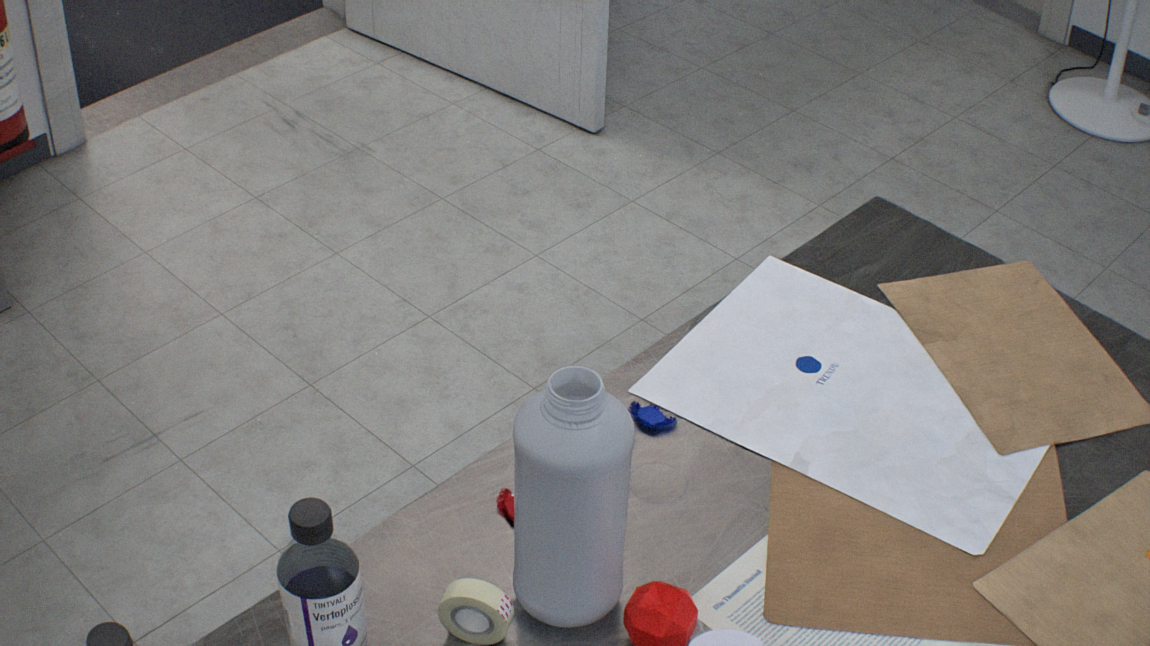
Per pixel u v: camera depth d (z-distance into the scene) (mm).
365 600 1111
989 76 3668
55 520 2382
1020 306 1413
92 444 2534
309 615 1005
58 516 2390
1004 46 3813
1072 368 1336
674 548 1158
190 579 2289
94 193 3181
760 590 1122
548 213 3121
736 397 1302
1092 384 1318
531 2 3292
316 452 2530
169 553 2332
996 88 3617
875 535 1167
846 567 1139
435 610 1105
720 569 1140
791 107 3502
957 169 3295
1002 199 3199
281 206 3137
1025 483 1211
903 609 1103
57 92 3220
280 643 1075
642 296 2893
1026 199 3202
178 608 2239
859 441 1255
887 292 1426
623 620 1076
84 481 2459
